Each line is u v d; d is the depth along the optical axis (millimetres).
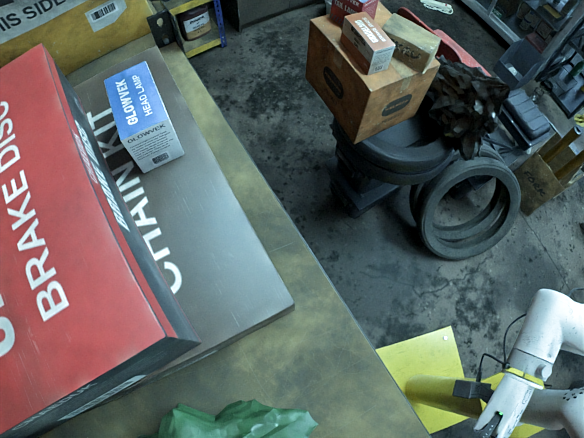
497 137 1826
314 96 2234
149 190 423
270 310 378
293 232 471
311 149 2099
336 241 1911
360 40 932
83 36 524
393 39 963
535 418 688
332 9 1029
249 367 412
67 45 519
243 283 387
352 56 1014
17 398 228
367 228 1939
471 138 1129
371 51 910
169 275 388
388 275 1852
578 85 2367
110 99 381
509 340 1726
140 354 254
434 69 1034
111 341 249
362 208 1673
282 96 2230
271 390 403
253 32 2436
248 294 383
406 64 1012
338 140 1397
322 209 1972
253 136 2124
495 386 858
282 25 2466
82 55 554
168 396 396
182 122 457
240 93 2235
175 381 403
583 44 1882
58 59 529
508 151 1779
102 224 281
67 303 258
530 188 1846
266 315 376
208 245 401
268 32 2437
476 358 1697
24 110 323
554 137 1774
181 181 427
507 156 1795
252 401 372
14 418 222
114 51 585
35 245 273
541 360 443
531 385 439
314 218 1953
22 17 429
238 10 2210
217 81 2269
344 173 1710
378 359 417
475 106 1033
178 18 2248
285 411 366
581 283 1832
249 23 2431
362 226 1942
